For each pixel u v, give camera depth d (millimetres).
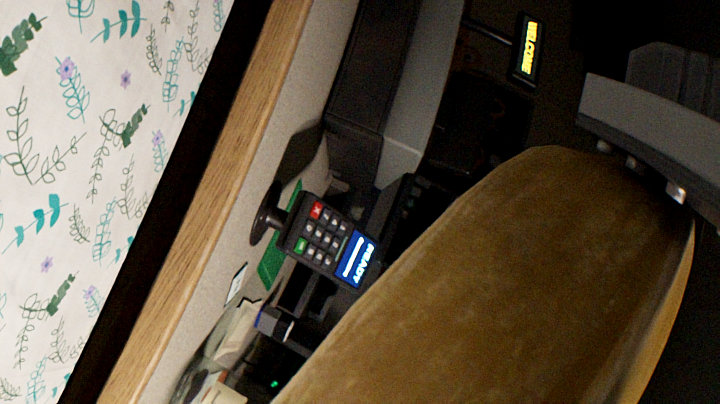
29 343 419
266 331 985
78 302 449
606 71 1042
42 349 441
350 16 577
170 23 342
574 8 1310
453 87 581
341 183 1998
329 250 547
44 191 333
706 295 565
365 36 592
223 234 510
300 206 526
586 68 1130
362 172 805
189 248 507
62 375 501
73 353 495
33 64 265
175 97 403
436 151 615
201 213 498
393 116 605
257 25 495
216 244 508
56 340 453
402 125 598
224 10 394
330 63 581
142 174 425
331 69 599
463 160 572
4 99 263
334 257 553
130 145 386
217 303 635
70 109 310
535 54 442
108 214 413
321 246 541
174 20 344
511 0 1621
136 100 361
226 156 478
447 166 599
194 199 502
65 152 329
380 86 590
